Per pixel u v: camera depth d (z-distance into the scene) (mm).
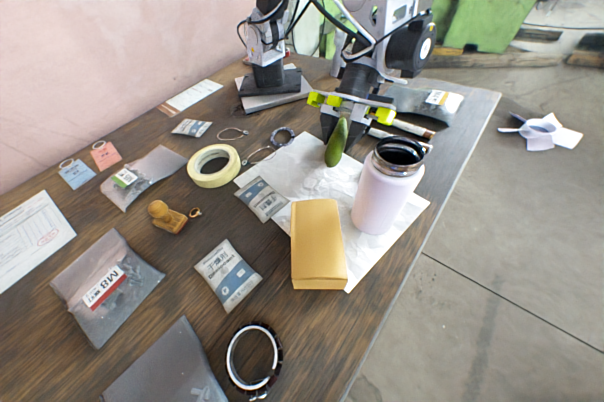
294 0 1876
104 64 544
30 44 445
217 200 416
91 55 519
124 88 598
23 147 506
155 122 617
